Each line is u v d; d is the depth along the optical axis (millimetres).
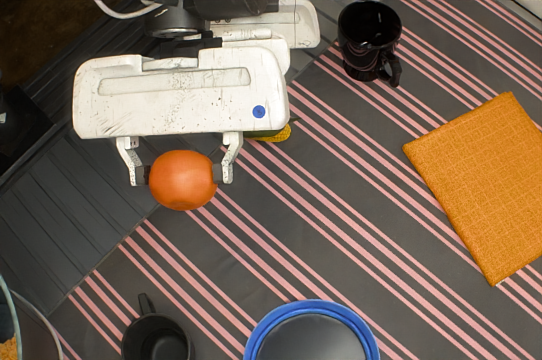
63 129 870
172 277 787
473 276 776
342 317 747
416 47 933
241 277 785
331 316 756
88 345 749
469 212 800
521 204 804
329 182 839
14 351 651
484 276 775
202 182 495
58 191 844
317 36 810
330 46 936
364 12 855
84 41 918
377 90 900
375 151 857
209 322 761
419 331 748
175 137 876
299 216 819
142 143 873
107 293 779
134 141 513
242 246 803
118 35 920
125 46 901
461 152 836
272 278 784
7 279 789
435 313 757
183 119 486
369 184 836
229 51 474
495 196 808
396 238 802
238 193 835
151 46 913
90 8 2045
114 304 772
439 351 736
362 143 863
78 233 816
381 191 831
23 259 801
